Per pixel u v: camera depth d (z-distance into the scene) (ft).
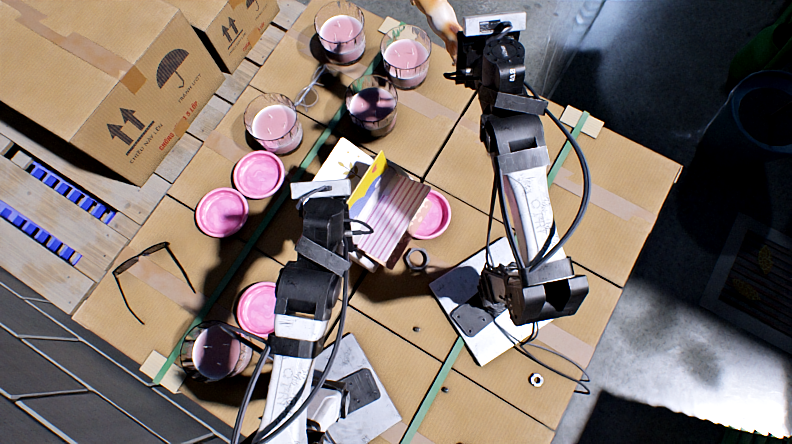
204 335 3.507
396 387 3.572
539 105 2.282
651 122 6.412
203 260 3.868
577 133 4.056
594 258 3.791
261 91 4.285
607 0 6.940
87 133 3.668
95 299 3.806
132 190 4.503
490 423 3.489
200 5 4.254
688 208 6.083
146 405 3.381
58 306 4.228
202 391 3.598
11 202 4.501
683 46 6.707
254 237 3.864
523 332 3.606
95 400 2.994
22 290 4.149
